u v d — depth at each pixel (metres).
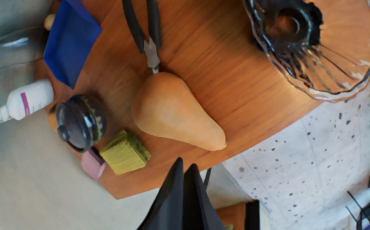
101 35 0.179
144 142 0.238
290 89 0.142
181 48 0.161
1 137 0.200
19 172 0.223
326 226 1.345
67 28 0.186
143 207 0.518
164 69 0.177
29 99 0.203
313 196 1.188
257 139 0.180
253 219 1.227
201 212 0.058
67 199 0.320
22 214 0.165
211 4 0.130
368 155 0.758
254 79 0.152
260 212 1.292
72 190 0.351
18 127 0.272
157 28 0.149
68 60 0.215
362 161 0.813
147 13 0.151
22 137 0.276
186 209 0.069
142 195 0.549
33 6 0.133
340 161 0.933
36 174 0.273
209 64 0.160
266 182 1.282
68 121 0.168
